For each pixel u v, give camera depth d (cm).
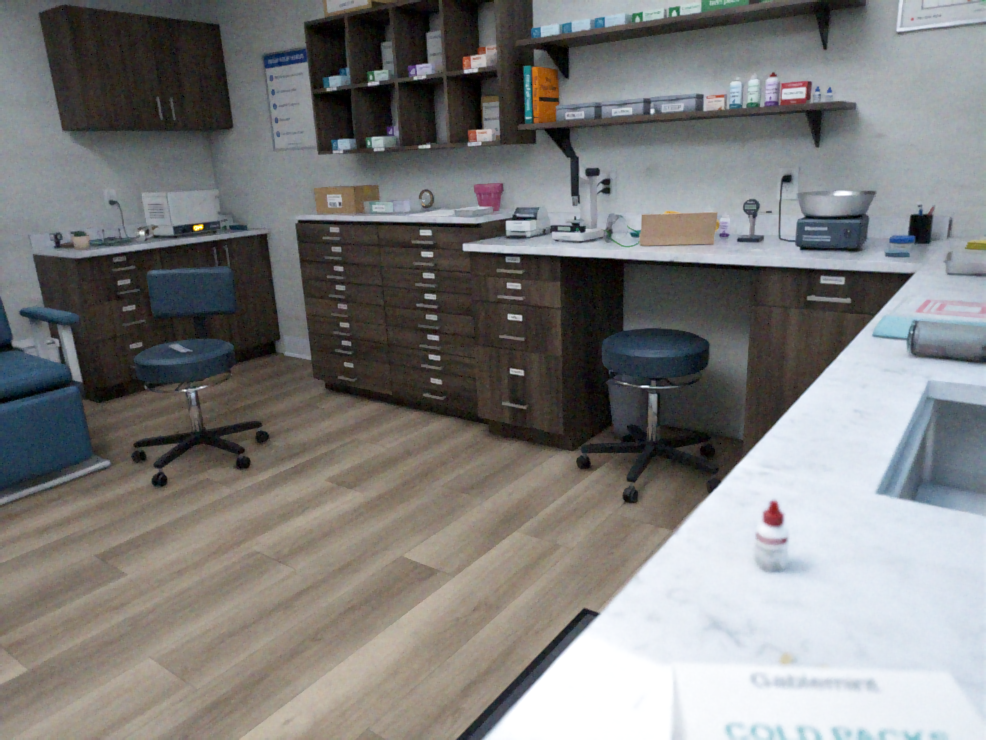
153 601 219.8
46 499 292.4
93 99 399.9
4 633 207.7
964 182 248.4
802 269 233.4
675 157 305.3
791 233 283.9
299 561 238.3
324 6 367.2
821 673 40.5
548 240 305.5
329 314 389.1
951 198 251.8
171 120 437.0
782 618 54.7
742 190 292.6
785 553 60.3
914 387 103.7
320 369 405.6
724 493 74.8
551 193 344.9
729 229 287.5
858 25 255.0
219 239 447.1
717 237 289.9
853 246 236.1
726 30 280.8
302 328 482.8
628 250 264.4
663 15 280.0
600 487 280.8
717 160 295.4
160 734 167.9
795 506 71.4
